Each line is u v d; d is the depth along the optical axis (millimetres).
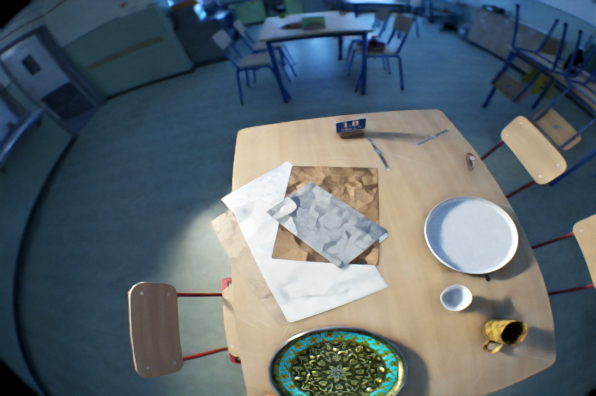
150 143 1903
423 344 412
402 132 782
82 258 1285
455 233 550
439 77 2090
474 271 485
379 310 476
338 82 2120
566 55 1503
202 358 895
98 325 989
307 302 503
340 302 495
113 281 1174
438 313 451
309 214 632
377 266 538
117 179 1692
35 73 1668
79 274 1210
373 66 2298
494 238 525
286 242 593
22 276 1200
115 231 1393
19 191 1444
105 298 1104
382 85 2031
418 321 448
